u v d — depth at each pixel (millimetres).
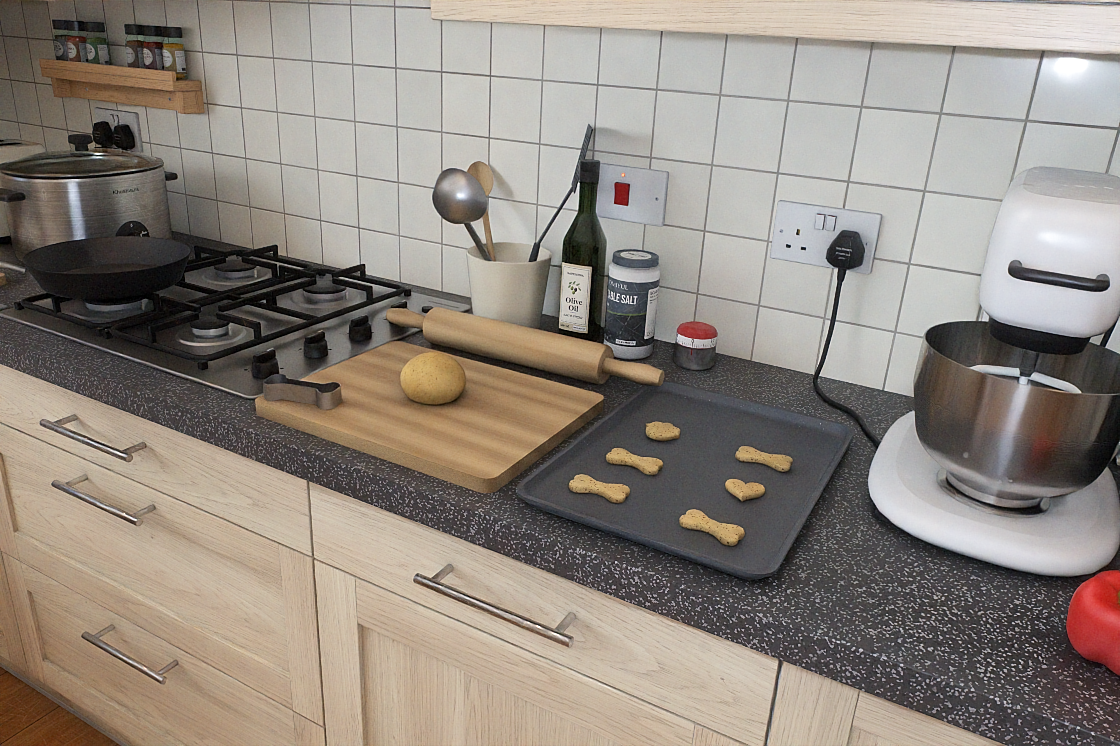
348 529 1048
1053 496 892
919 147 1123
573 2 965
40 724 1743
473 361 1220
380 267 1655
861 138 1155
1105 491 913
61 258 1413
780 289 1274
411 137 1525
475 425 1024
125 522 1323
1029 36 763
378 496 942
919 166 1130
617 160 1342
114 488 1294
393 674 1104
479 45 1401
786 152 1210
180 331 1300
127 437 1232
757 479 968
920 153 1125
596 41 1299
